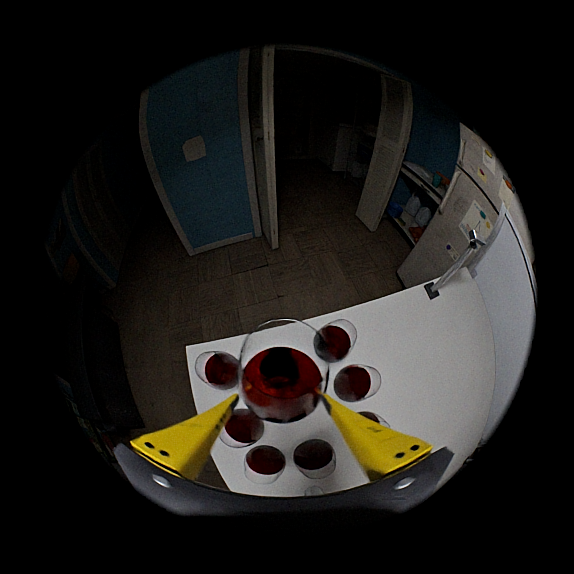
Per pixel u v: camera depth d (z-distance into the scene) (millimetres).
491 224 356
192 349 453
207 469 731
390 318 499
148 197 2328
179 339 1224
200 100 451
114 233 1416
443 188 961
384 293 1420
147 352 1150
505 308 315
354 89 1033
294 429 363
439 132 599
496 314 404
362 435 63
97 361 665
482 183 273
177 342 1212
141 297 1385
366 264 1555
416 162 1181
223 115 644
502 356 275
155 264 1565
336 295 1409
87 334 651
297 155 2568
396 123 709
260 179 1140
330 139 1919
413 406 365
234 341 469
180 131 619
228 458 310
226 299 1388
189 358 441
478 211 433
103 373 678
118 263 1529
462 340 444
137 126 929
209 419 80
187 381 1079
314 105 1839
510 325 244
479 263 524
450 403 337
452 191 579
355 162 1969
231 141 846
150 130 462
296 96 1470
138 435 740
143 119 301
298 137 2285
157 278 1484
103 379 639
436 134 677
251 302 1379
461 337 450
